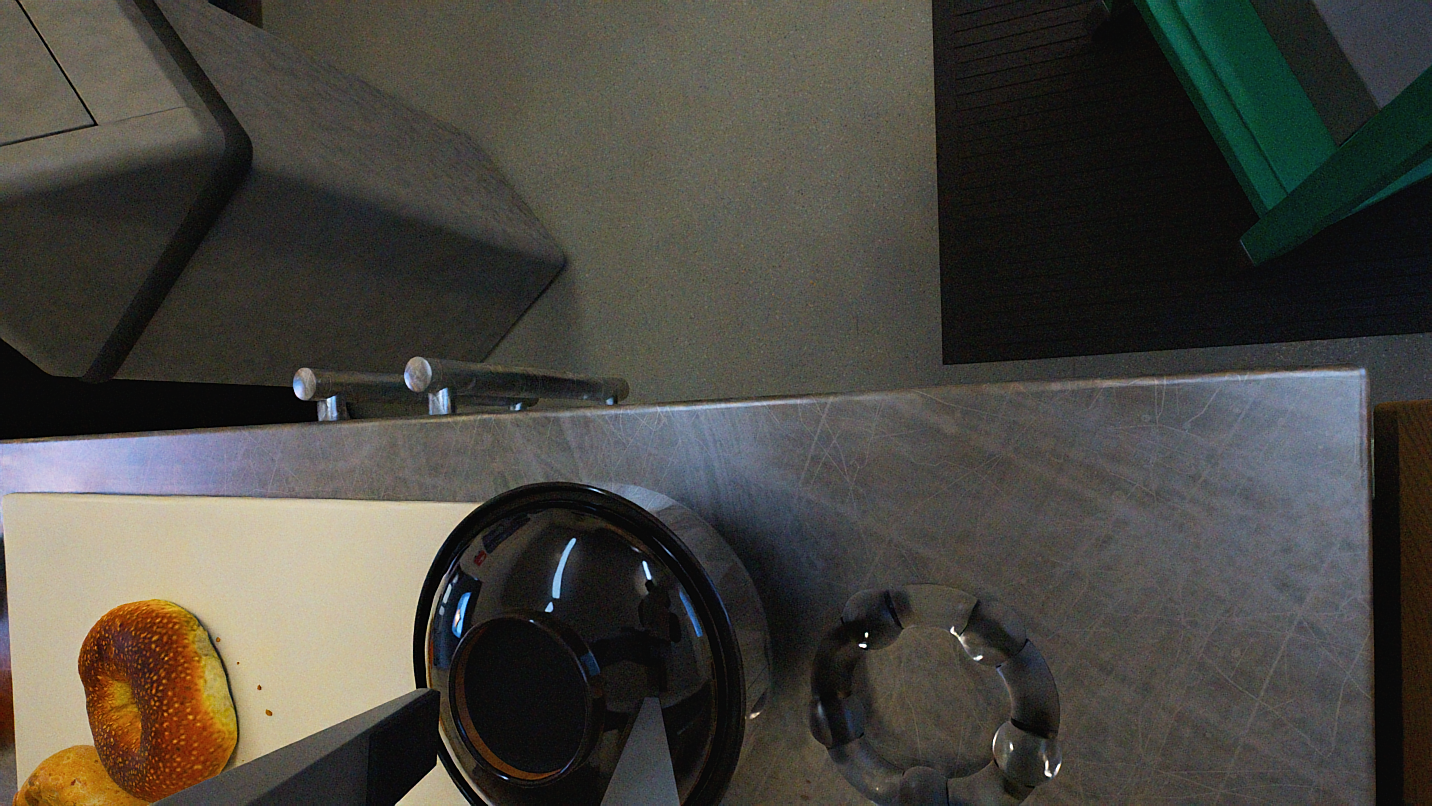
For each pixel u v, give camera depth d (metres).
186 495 0.407
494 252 1.193
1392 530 0.232
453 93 1.445
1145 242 1.007
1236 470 0.223
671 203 1.278
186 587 0.392
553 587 0.217
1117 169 1.018
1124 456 0.234
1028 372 1.074
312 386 0.493
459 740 0.234
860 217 1.156
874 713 0.267
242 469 0.389
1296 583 0.218
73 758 0.400
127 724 0.382
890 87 1.131
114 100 0.744
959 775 0.257
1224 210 0.973
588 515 0.224
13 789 0.485
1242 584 0.223
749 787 0.287
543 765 0.217
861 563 0.267
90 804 0.389
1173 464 0.229
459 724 0.221
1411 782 0.224
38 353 0.832
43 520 0.439
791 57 1.188
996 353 1.086
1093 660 0.239
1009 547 0.248
